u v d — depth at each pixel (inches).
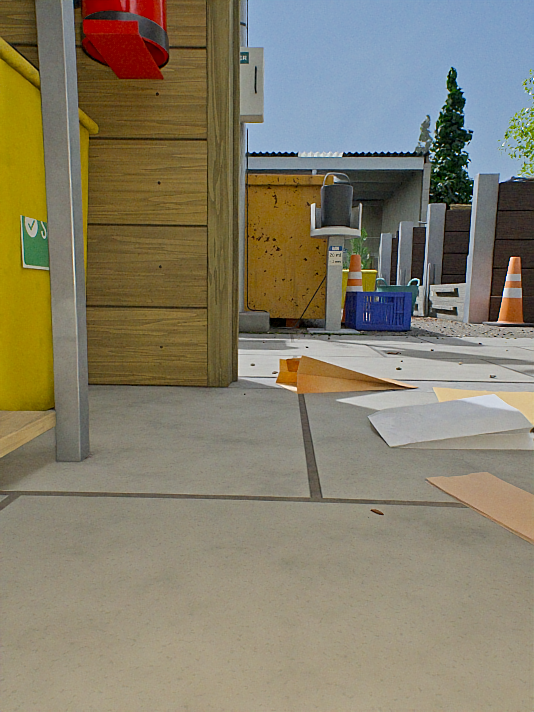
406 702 10.45
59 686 10.75
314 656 11.65
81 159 37.53
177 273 42.94
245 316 103.75
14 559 15.65
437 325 138.44
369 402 38.66
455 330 119.59
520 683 11.05
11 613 13.10
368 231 631.29
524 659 11.76
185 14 40.48
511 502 20.14
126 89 41.33
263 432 29.90
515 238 146.42
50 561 15.53
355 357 66.03
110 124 41.69
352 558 15.88
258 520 18.38
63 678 10.96
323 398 39.86
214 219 42.20
